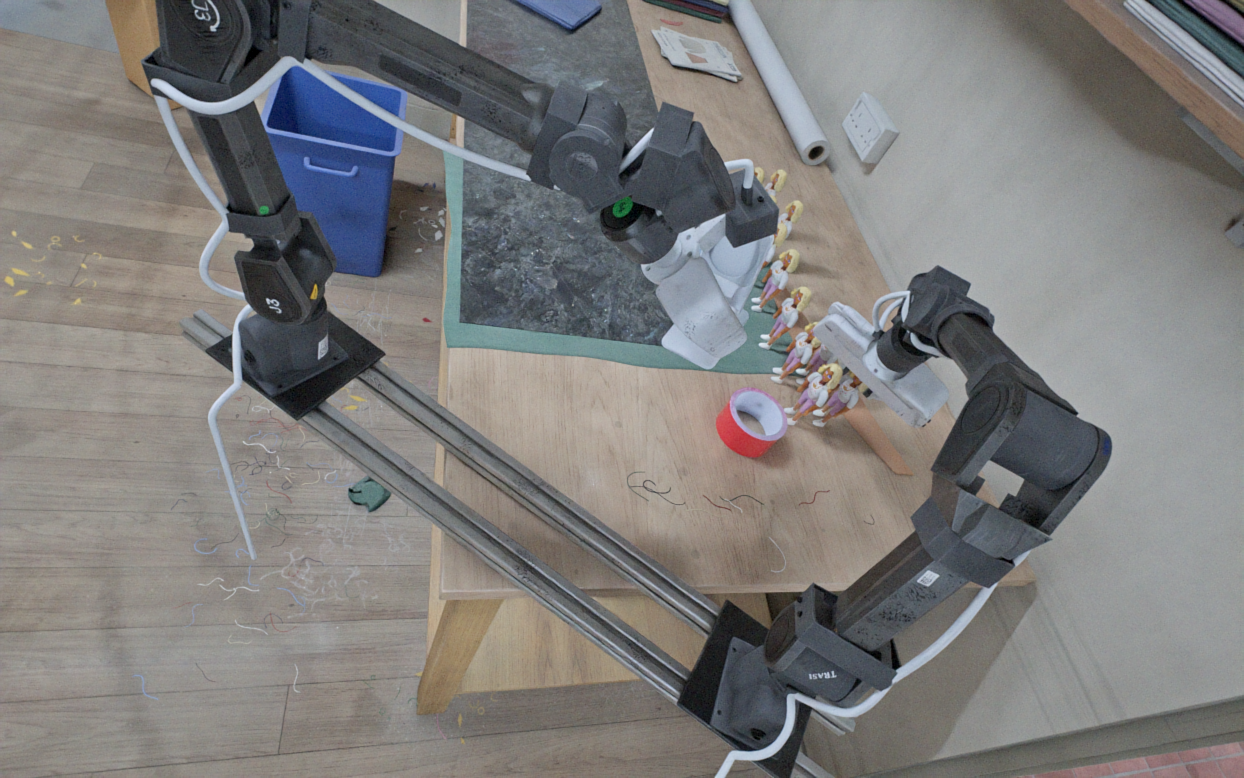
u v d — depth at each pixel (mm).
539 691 1511
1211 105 588
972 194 1198
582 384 927
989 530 460
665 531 828
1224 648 785
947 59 1284
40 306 1665
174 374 1675
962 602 1143
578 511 769
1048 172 1057
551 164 503
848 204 1538
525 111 486
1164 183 892
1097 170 981
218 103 460
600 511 814
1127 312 923
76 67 2199
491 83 479
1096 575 933
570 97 497
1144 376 895
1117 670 896
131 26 2044
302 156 1678
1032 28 1108
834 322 868
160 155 2090
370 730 1358
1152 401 883
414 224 2283
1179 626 831
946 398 850
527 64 1406
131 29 2053
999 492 1092
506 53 1404
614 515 817
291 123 1884
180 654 1328
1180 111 634
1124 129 949
